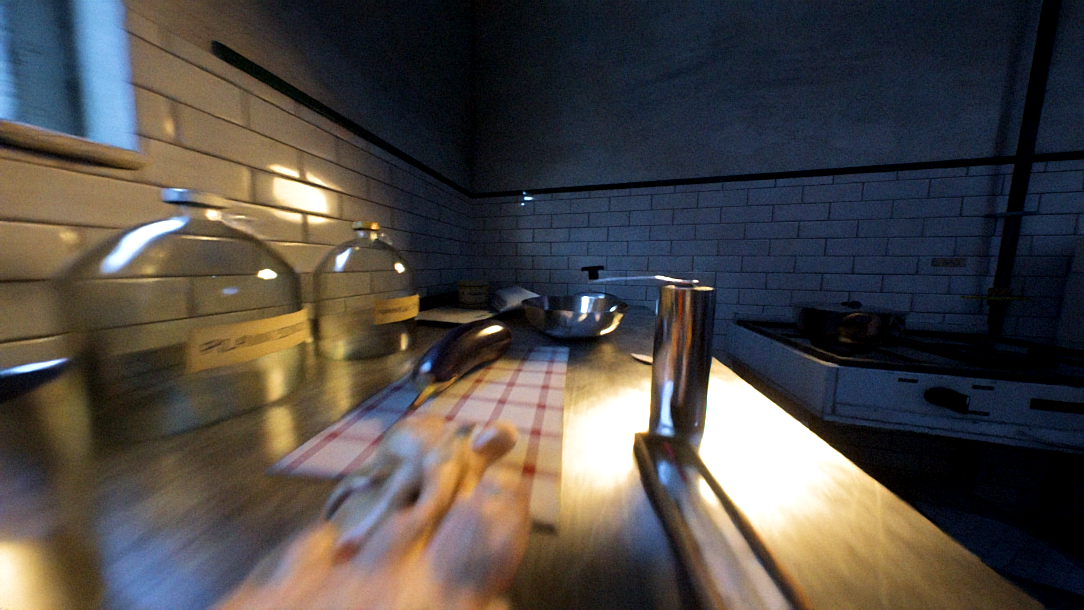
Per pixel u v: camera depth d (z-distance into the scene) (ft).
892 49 2.514
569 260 3.491
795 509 0.535
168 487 0.573
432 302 2.860
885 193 2.601
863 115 2.607
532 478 0.602
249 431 0.765
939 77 2.445
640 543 0.467
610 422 0.825
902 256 2.609
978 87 2.384
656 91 3.072
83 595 0.357
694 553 0.420
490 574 0.289
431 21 2.745
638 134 3.158
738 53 2.836
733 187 2.937
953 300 2.531
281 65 1.467
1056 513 2.255
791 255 2.847
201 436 0.741
